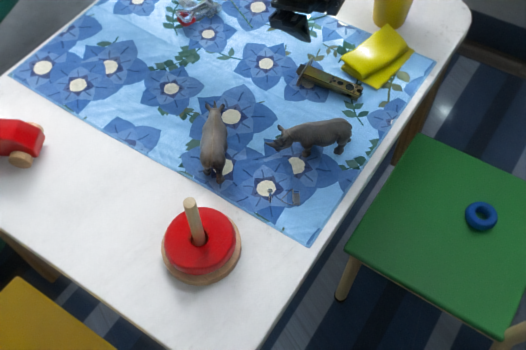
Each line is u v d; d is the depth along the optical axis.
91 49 0.927
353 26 0.947
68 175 0.788
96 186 0.777
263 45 0.926
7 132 0.764
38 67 0.905
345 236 1.275
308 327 1.160
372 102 0.853
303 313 1.176
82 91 0.875
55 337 0.882
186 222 0.701
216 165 0.742
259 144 0.812
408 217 0.988
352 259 0.981
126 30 0.951
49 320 0.897
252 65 0.901
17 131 0.768
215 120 0.764
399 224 0.981
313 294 1.199
